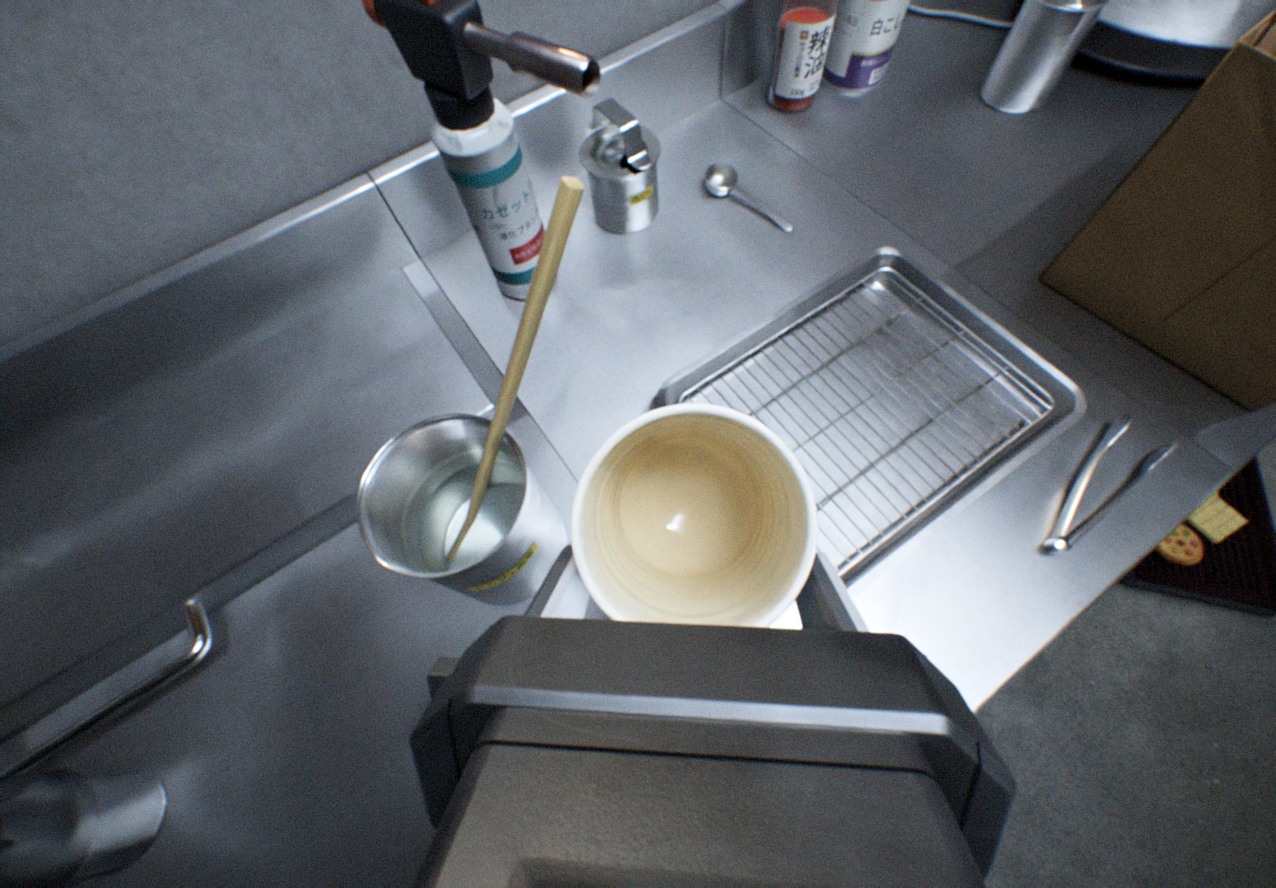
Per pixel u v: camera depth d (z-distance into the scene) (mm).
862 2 585
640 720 95
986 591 401
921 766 85
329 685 406
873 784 82
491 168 417
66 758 398
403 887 349
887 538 396
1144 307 462
